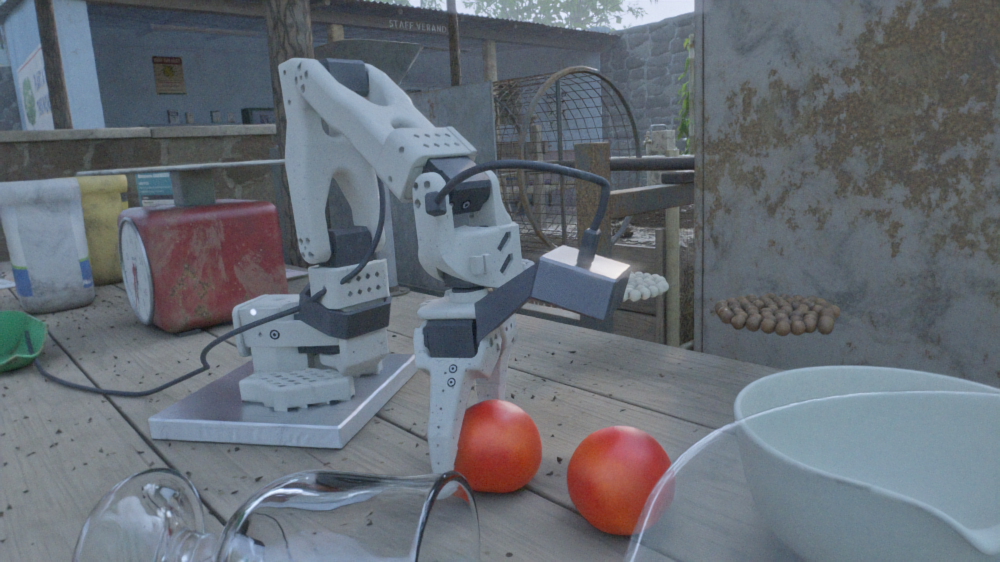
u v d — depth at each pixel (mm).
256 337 491
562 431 446
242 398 480
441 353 365
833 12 597
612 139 9573
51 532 347
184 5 5405
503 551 315
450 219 357
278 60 1172
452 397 348
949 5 530
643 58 8933
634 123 1236
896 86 571
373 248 452
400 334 711
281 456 428
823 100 619
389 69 1552
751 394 309
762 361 715
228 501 373
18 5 5916
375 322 470
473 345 357
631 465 309
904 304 599
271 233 794
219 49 8439
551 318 933
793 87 637
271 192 3571
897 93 571
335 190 1334
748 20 657
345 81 425
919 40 551
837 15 595
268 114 9005
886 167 589
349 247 458
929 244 575
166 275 714
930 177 564
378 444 440
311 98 408
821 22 606
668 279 2442
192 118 8189
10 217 852
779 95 648
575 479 321
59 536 342
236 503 371
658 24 8657
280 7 1150
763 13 644
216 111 8379
